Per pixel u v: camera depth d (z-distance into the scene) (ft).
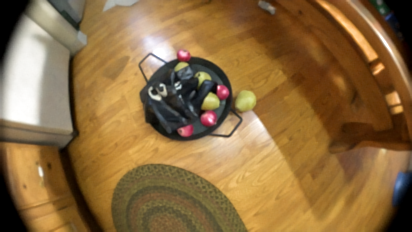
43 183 0.688
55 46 1.327
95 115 1.691
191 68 1.587
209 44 1.954
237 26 2.073
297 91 1.773
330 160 1.512
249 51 1.927
